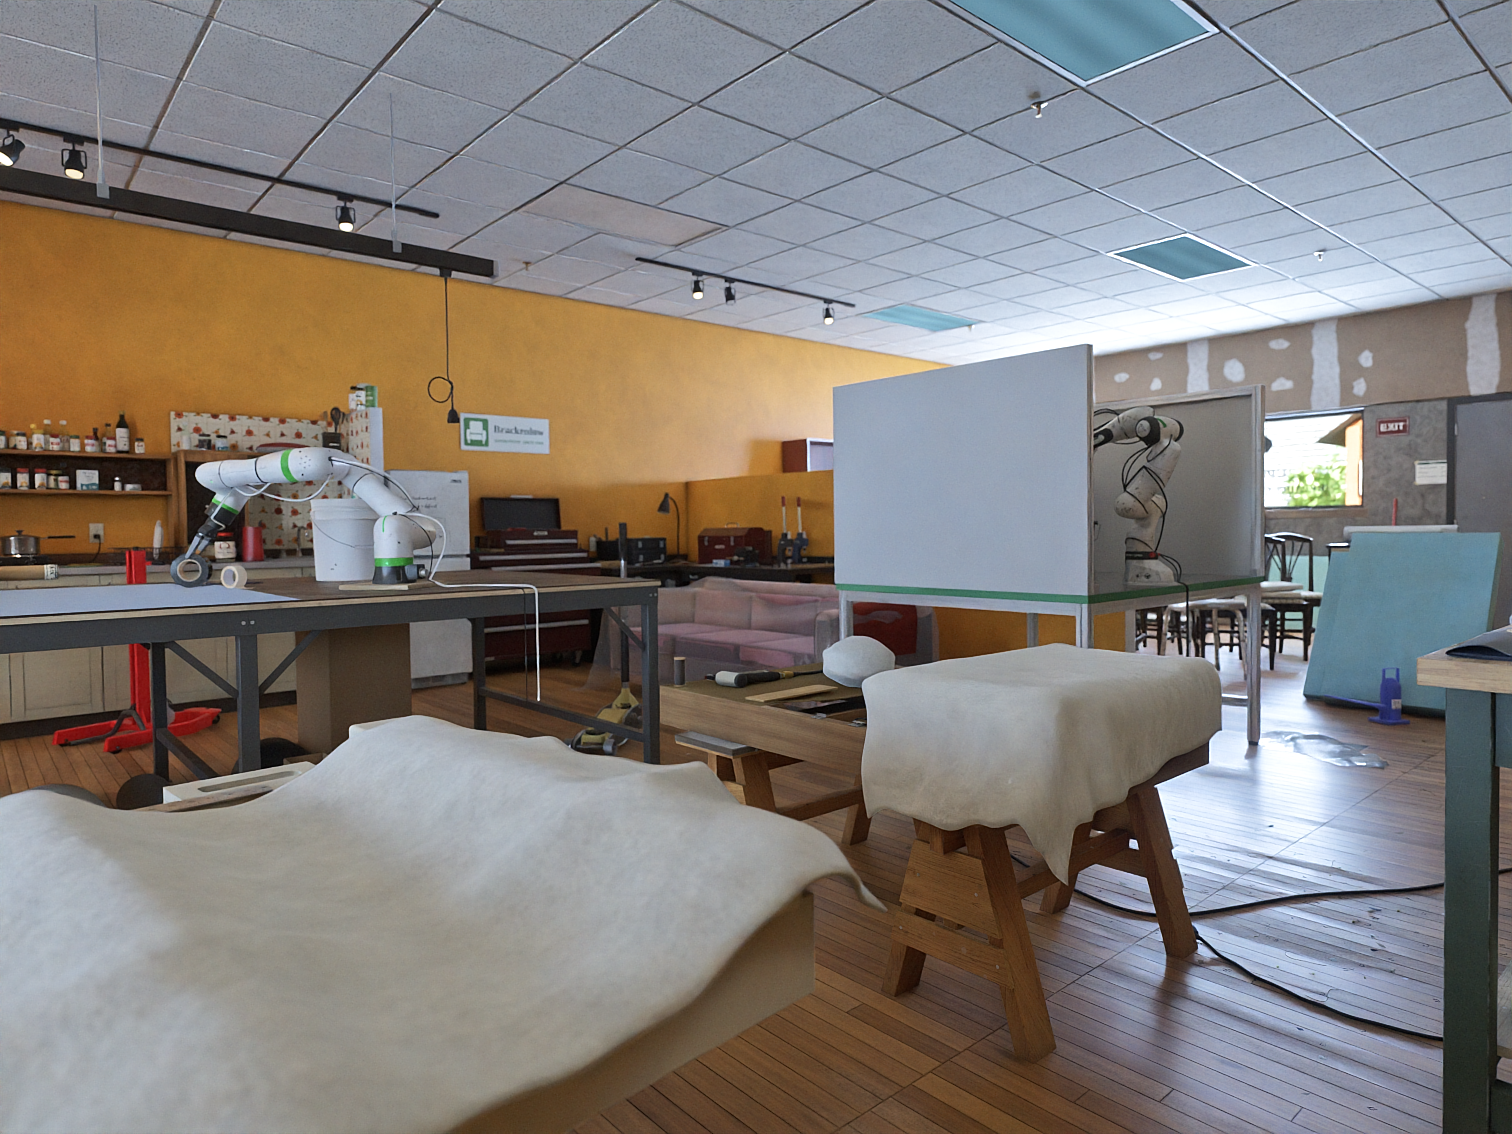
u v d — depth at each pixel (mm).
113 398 5639
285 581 4009
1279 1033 1934
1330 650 5433
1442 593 5192
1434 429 8297
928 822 1853
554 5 3408
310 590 3334
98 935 777
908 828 3280
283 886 1017
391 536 3378
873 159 4872
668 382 8357
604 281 7187
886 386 4028
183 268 5871
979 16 3522
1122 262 6853
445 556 6416
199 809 1374
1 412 5292
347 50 3706
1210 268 7054
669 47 3714
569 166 4910
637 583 3671
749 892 843
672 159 4839
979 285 7450
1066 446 3390
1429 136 4676
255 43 3641
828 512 7140
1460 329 8110
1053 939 2386
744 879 860
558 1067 654
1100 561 5047
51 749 4687
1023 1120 1662
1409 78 4059
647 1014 715
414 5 3395
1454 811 1479
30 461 5375
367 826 1219
